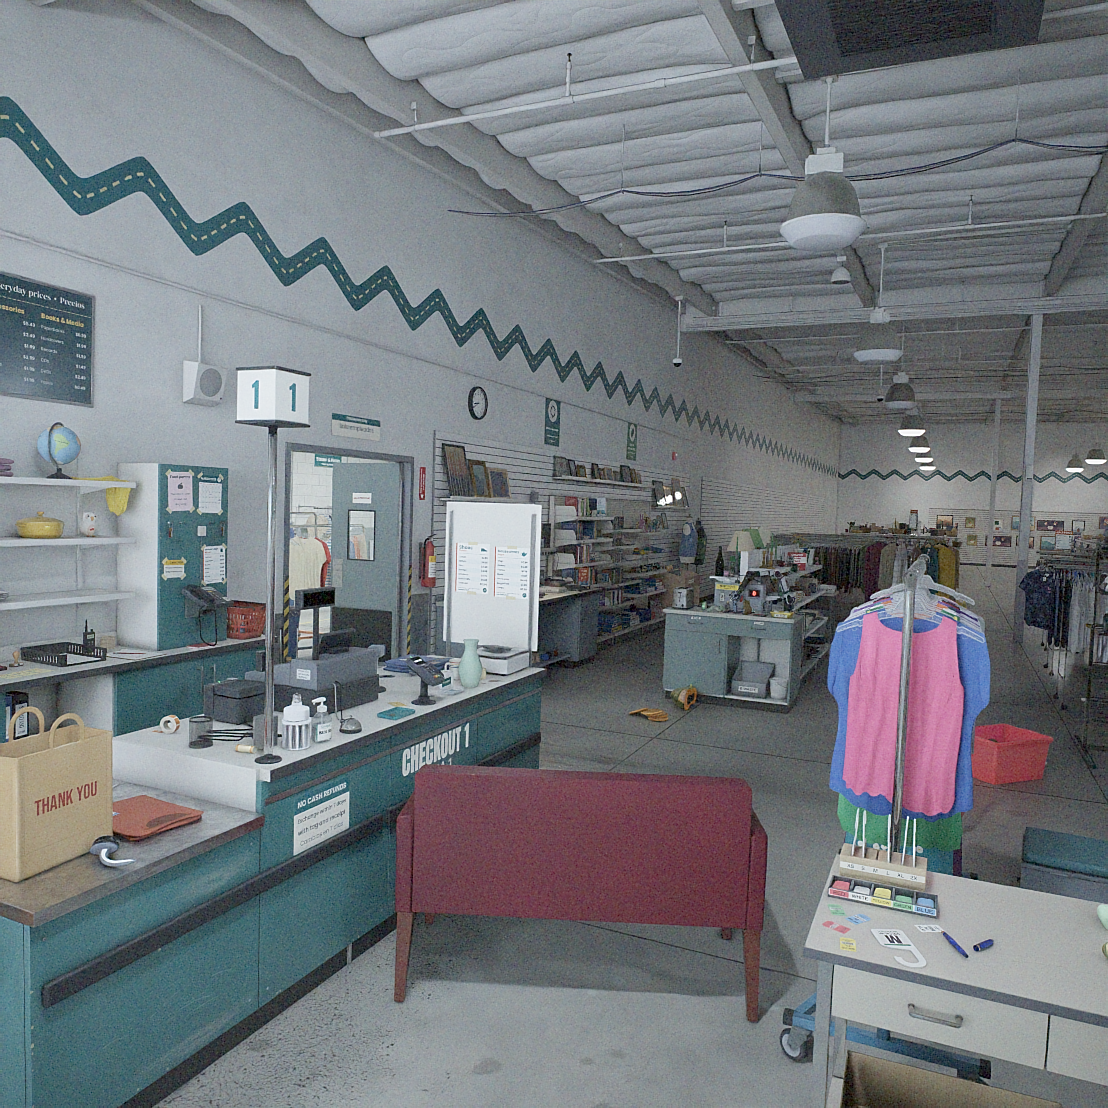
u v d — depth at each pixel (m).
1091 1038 1.762
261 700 3.413
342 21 5.305
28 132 4.350
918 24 4.086
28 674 4.102
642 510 13.168
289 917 2.946
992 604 18.352
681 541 14.634
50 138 4.458
